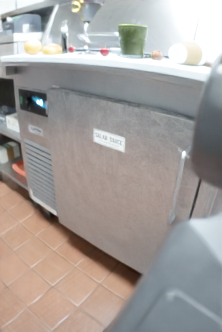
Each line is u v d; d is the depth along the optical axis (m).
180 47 0.475
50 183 1.100
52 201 1.155
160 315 0.142
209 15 0.623
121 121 0.654
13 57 0.792
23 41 0.962
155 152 0.624
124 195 0.757
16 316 0.817
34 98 0.931
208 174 0.180
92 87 0.728
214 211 0.575
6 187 1.650
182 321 0.133
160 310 0.144
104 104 0.668
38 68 0.854
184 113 0.578
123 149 0.688
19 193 1.596
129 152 0.679
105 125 0.696
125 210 0.781
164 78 0.500
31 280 0.994
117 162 0.722
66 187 0.946
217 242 0.140
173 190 0.577
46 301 0.905
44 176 1.111
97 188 0.827
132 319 0.154
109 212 0.837
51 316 0.842
